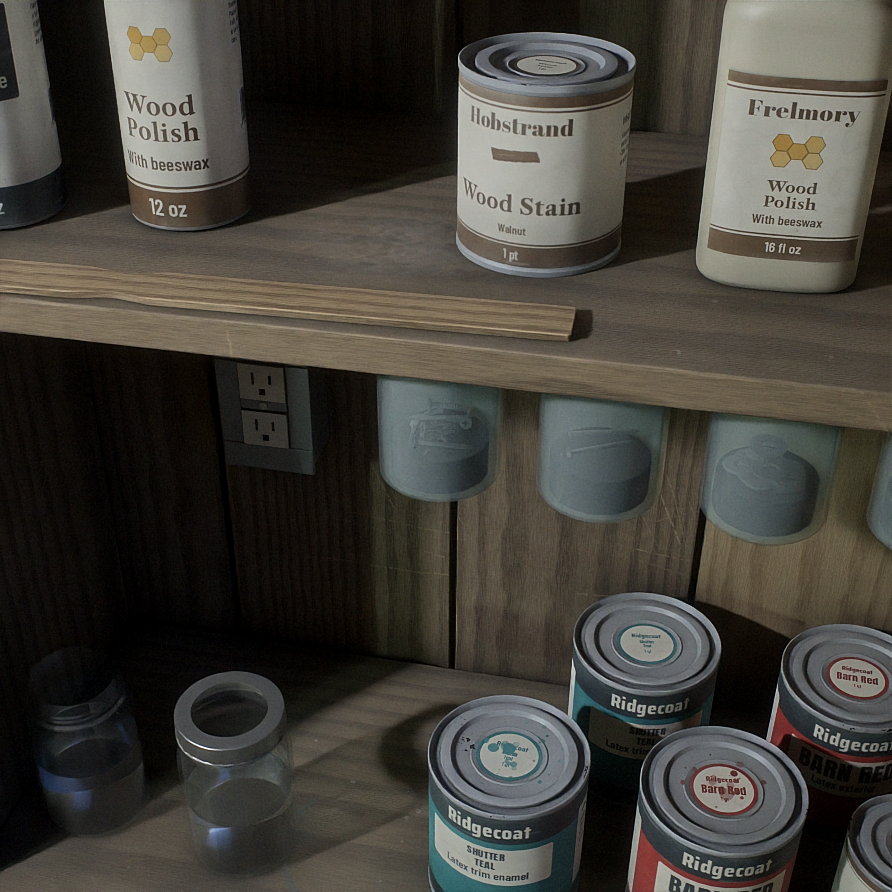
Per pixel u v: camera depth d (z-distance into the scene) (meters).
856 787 0.911
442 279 0.641
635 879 0.869
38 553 0.968
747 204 0.607
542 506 1.000
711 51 0.788
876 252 0.670
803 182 0.596
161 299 0.614
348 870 0.929
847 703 0.904
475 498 1.009
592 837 0.954
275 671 1.098
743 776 0.847
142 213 0.686
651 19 0.786
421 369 0.596
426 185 0.740
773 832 0.805
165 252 0.666
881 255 0.667
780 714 0.934
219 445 1.042
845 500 0.941
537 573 1.037
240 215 0.696
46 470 0.965
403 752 1.023
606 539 1.005
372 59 0.835
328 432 0.997
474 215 0.644
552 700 1.071
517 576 1.043
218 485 1.056
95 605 1.079
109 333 0.622
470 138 0.626
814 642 0.952
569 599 1.045
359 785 0.995
